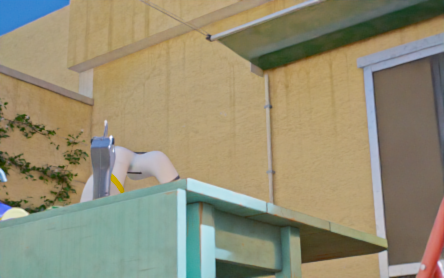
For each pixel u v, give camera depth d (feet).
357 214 13.343
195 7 16.417
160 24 16.975
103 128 17.973
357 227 13.285
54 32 20.028
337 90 14.190
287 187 14.381
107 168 6.185
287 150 14.576
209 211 4.442
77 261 4.451
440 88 12.728
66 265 4.502
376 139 13.197
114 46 17.771
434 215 12.281
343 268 13.269
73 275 4.445
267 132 14.833
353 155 13.664
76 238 4.502
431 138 12.622
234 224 4.719
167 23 16.842
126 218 4.284
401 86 13.185
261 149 14.964
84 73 18.875
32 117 16.891
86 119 18.181
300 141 14.439
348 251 6.070
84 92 18.707
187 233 4.395
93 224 4.440
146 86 17.395
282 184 14.466
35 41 20.461
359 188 13.436
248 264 4.754
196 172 15.868
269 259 4.941
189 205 4.435
